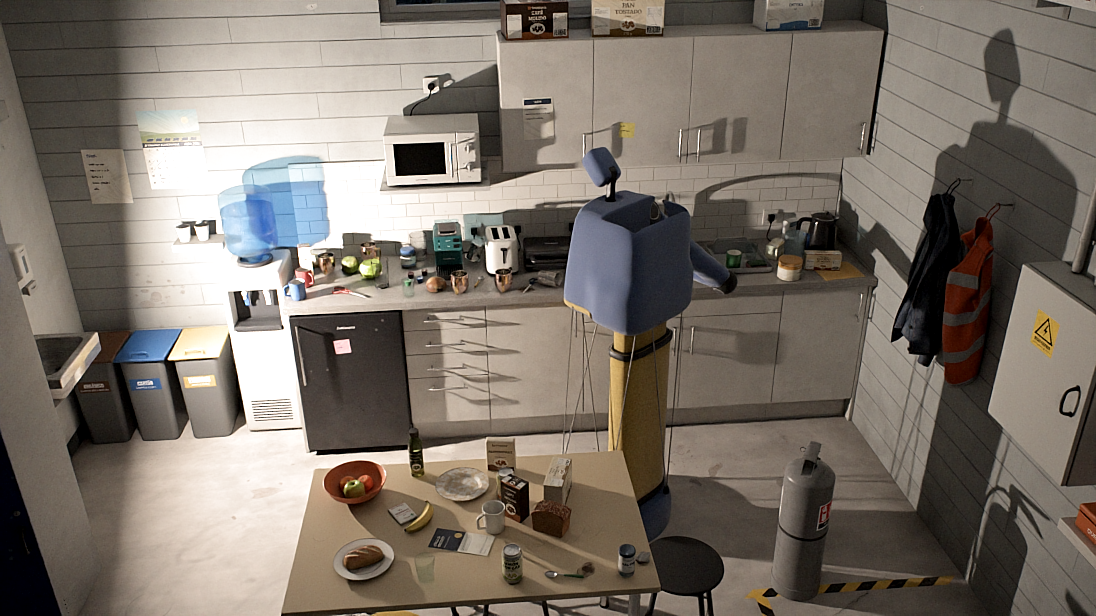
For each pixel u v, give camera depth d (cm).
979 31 358.5
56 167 465.5
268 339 477.6
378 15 444.8
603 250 355.0
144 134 461.2
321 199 482.6
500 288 452.7
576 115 441.4
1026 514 343.4
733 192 498.8
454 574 295.1
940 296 382.5
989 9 350.9
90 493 456.4
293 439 496.1
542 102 437.1
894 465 452.3
